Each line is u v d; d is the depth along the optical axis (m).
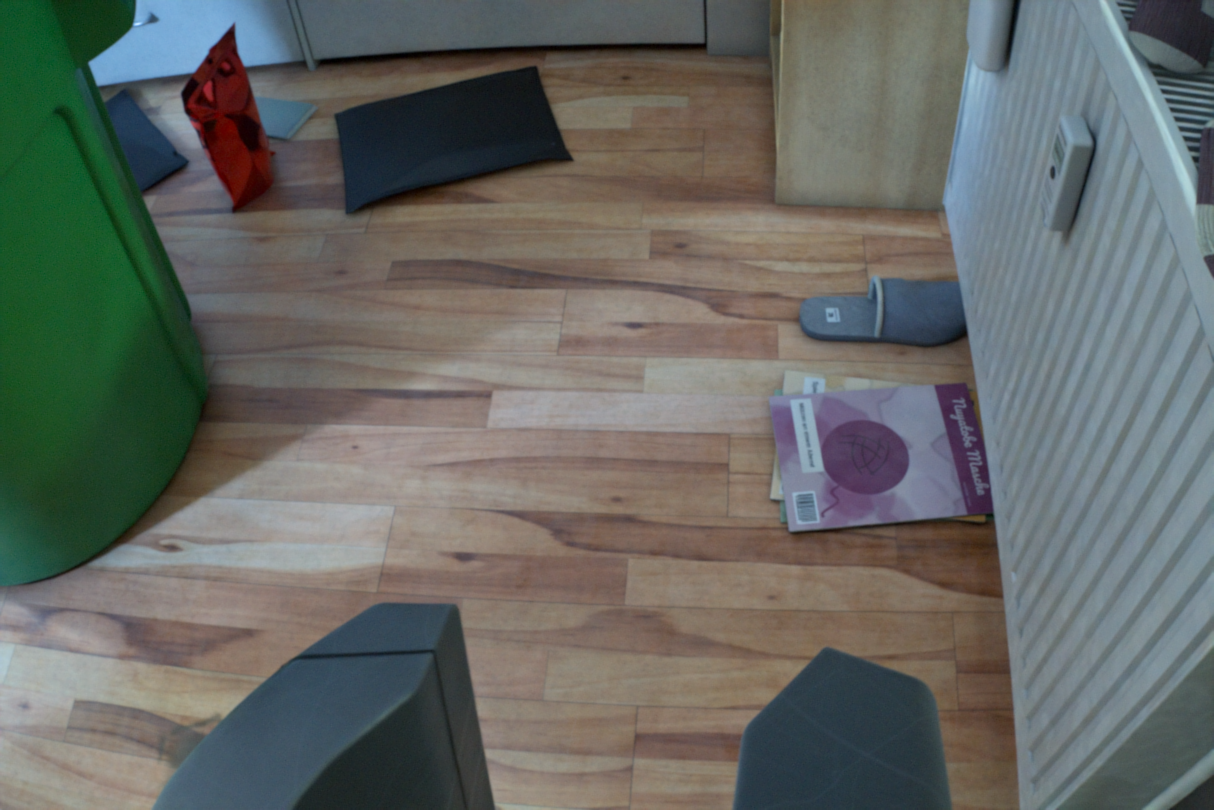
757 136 1.787
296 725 0.122
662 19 1.879
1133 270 0.728
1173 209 0.646
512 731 1.207
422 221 1.718
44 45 0.983
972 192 1.274
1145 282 0.714
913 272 1.579
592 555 1.337
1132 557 0.723
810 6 1.373
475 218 1.712
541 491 1.397
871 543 1.317
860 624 1.254
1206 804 0.793
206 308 1.645
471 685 0.165
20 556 1.293
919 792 0.112
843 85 1.477
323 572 1.347
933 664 1.215
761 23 1.867
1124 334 0.761
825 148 1.577
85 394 1.216
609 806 1.147
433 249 1.677
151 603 1.333
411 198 1.755
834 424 1.412
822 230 1.642
